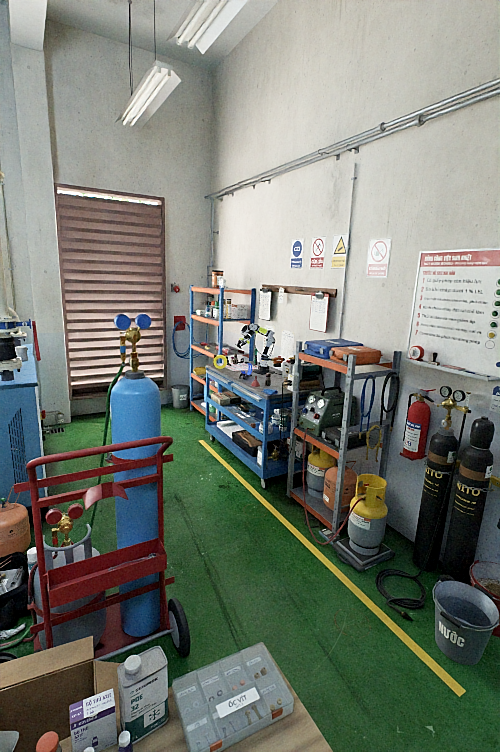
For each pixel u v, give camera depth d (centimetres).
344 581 232.5
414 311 252.0
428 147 236.1
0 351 250.1
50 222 407.3
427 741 152.8
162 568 168.2
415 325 252.2
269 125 378.9
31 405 259.9
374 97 267.8
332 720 158.9
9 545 232.0
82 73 411.7
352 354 247.2
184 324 528.1
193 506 302.6
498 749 151.0
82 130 422.8
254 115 400.7
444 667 182.5
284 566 242.9
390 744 151.3
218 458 383.8
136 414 164.8
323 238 324.2
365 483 255.2
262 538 268.3
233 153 445.3
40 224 403.3
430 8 227.8
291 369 315.7
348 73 286.3
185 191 490.6
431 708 164.7
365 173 280.1
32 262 407.2
